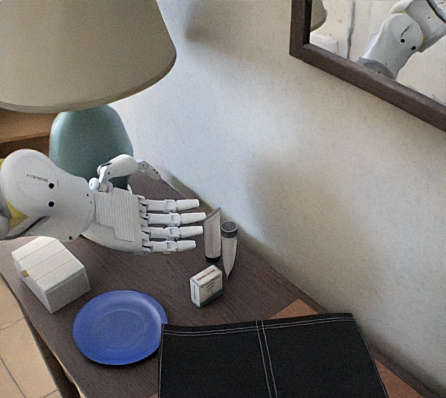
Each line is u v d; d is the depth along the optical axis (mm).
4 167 560
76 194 617
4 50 669
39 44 652
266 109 795
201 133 960
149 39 723
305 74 702
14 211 559
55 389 1595
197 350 767
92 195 660
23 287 859
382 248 723
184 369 742
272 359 754
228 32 786
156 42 738
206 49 846
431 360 729
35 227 615
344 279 815
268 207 895
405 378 726
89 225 655
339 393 708
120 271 890
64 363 749
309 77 699
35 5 633
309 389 715
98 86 688
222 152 933
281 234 897
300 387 718
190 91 932
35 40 650
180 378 730
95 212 664
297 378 729
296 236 867
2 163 570
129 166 706
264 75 766
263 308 831
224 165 945
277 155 820
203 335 789
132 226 698
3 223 541
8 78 681
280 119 780
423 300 698
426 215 638
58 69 666
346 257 791
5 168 559
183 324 808
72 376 733
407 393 704
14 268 892
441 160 588
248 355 760
